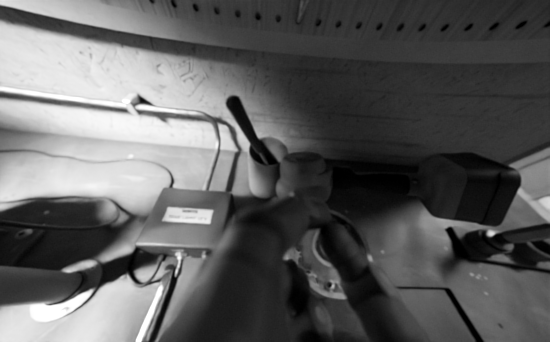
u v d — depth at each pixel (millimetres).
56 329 261
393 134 398
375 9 220
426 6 219
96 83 344
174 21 239
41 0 241
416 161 465
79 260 305
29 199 355
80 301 272
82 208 353
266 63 294
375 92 324
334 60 285
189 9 228
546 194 1380
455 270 335
